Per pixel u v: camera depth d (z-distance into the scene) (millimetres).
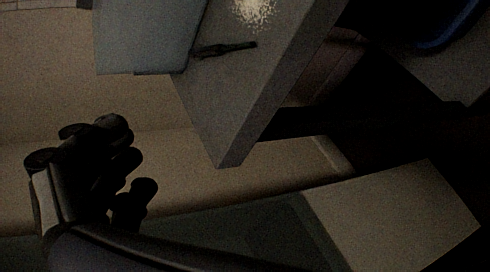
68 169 76
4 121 861
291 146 1403
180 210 1008
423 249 721
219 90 353
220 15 326
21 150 965
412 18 778
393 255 684
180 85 471
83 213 60
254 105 298
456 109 661
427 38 695
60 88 858
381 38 900
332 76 1311
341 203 773
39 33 660
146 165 1104
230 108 336
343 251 661
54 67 780
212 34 350
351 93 1343
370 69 1225
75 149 86
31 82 786
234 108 328
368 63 1227
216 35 341
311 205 742
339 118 465
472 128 878
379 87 1203
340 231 704
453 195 934
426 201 870
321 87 1368
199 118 419
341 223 723
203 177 1140
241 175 1199
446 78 738
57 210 58
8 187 844
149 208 978
